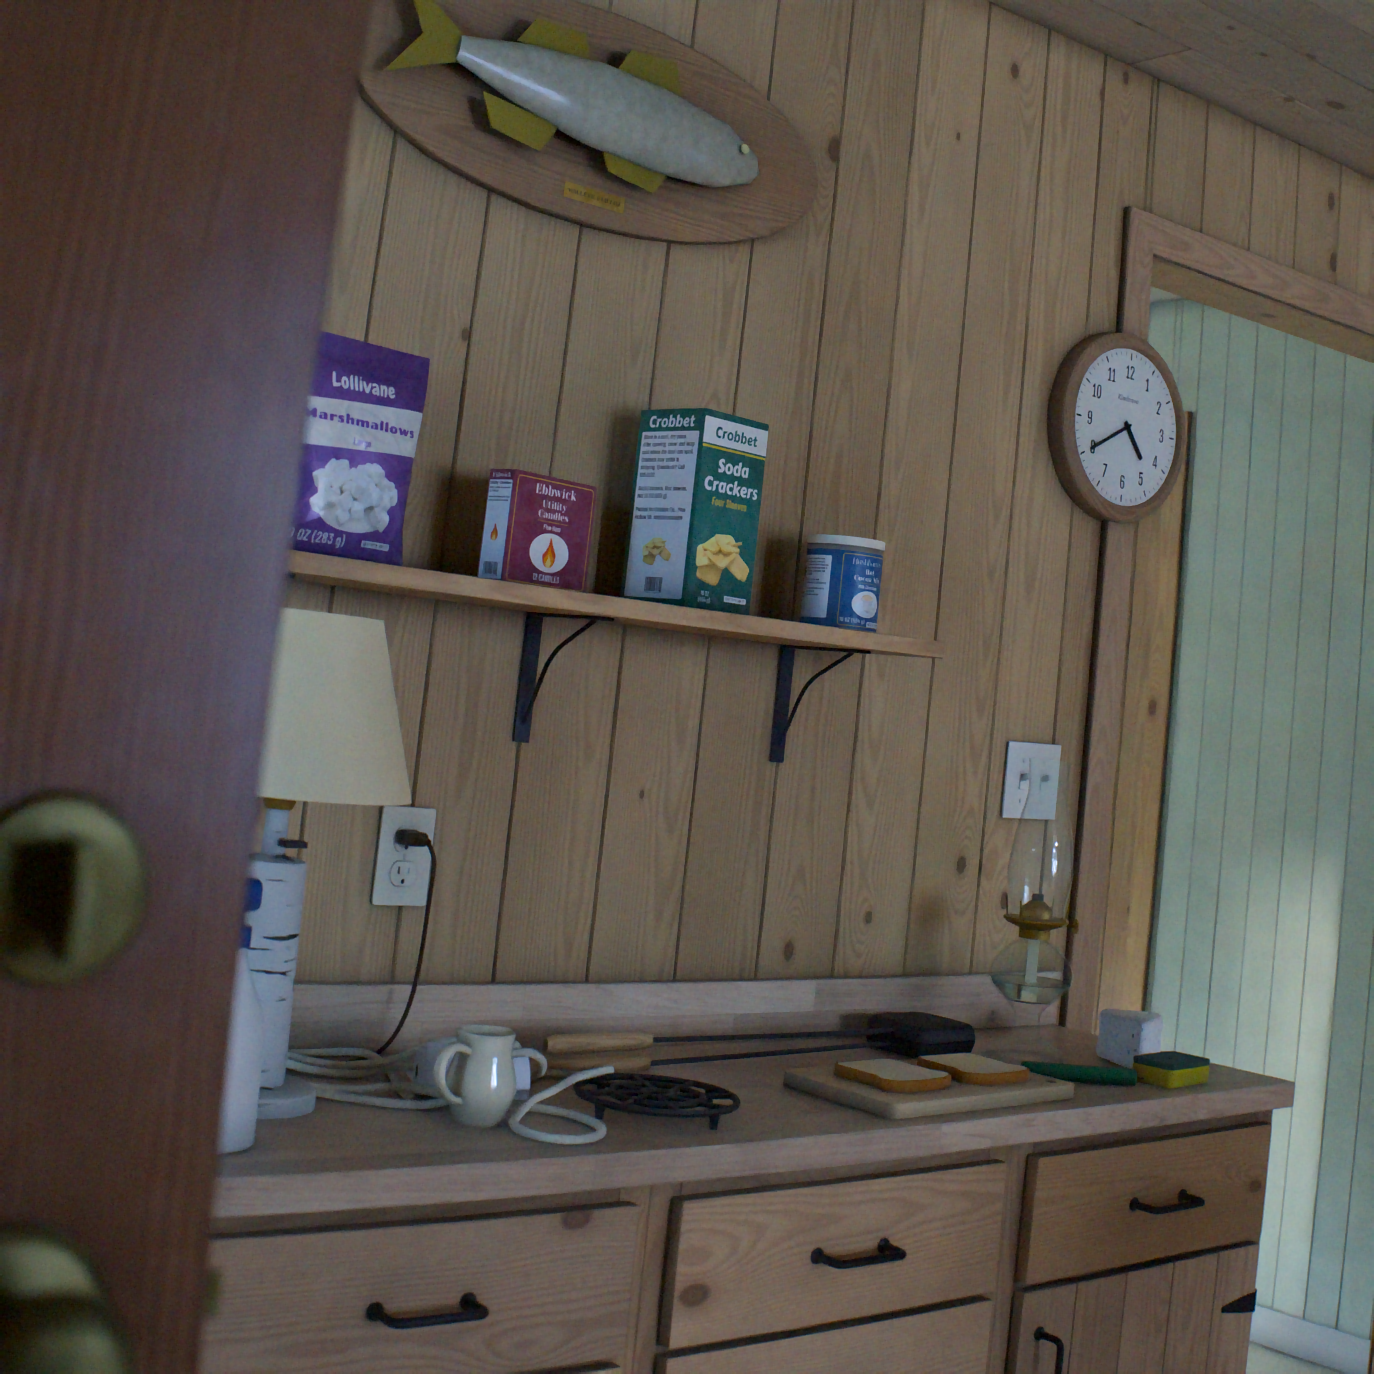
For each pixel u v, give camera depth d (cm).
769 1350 184.8
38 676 57.0
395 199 216.8
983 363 278.3
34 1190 55.4
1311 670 414.4
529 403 226.9
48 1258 54.8
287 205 63.3
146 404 59.9
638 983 229.1
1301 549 422.7
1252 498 436.0
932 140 274.3
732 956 241.3
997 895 273.4
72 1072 56.5
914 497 267.4
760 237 249.8
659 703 236.4
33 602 57.1
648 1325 177.8
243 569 61.5
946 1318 201.0
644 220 237.2
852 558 239.9
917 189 271.7
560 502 214.8
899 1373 196.0
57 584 57.7
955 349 274.6
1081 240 294.4
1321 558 418.1
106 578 58.6
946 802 267.8
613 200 234.2
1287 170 332.1
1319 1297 379.5
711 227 244.1
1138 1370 221.4
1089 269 295.2
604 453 233.5
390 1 215.4
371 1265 157.3
